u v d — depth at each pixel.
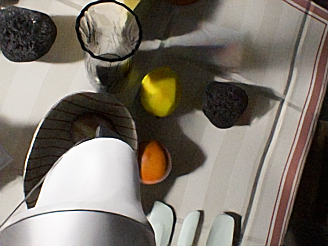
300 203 0.879
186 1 0.449
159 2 0.456
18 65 0.388
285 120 0.518
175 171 0.449
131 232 0.095
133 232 0.096
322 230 1.451
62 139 0.394
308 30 0.546
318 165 0.904
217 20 0.486
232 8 0.496
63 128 0.393
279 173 0.508
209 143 0.470
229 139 0.481
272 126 0.509
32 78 0.393
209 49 0.464
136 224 0.101
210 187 0.466
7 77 0.383
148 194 0.435
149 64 0.445
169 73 0.389
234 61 0.477
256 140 0.497
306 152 0.525
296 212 0.870
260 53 0.509
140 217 0.106
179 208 0.448
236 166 0.483
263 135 0.502
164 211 0.433
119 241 0.088
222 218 0.454
